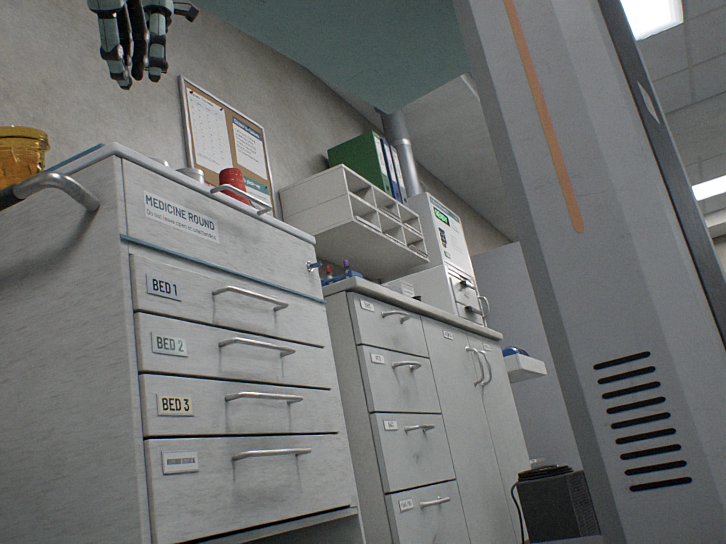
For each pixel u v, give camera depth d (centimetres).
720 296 60.2
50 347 108.5
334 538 148.9
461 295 271.7
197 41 259.2
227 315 125.2
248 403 122.6
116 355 101.9
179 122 231.7
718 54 441.0
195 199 128.6
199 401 110.7
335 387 155.7
